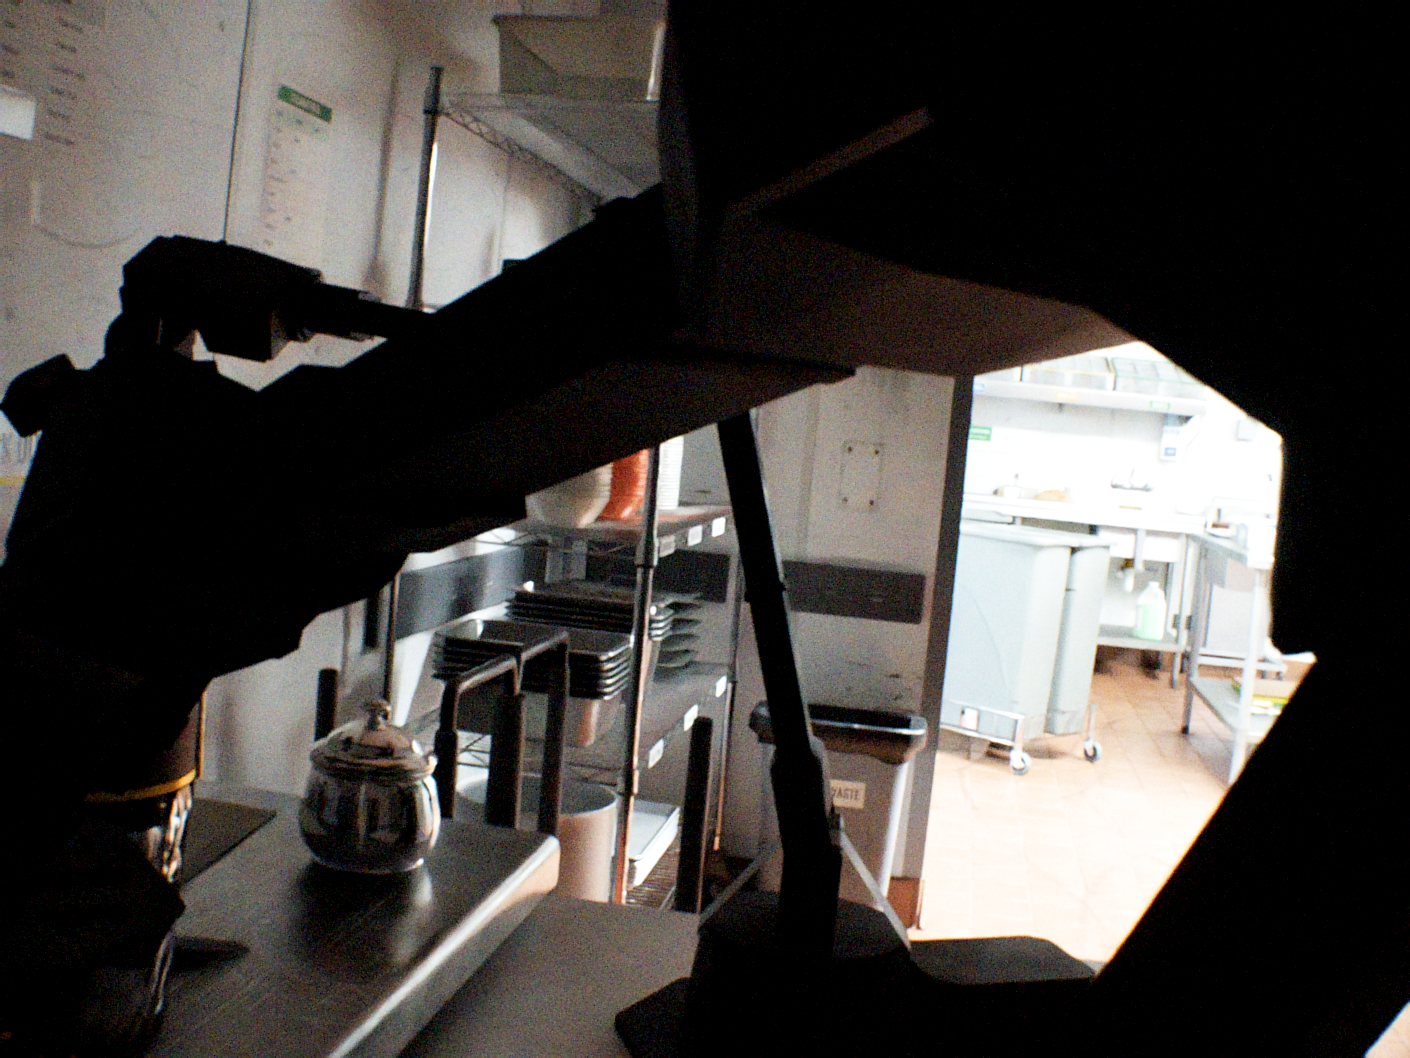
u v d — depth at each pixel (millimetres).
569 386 213
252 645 331
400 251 2628
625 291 200
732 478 879
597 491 2638
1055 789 5425
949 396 3663
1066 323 193
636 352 199
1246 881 136
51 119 1552
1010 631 5637
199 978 773
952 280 170
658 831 3355
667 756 3826
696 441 3771
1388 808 126
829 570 3711
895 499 3698
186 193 1870
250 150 2028
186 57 1822
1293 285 104
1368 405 108
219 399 295
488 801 2167
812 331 182
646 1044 884
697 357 205
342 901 924
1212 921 138
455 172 2858
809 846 857
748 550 881
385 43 2445
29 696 359
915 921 3732
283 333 900
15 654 379
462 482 264
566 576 3769
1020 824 4889
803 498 3732
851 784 3523
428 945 866
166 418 286
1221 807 138
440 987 861
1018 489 8153
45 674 380
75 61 1580
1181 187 111
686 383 220
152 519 280
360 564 299
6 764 367
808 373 222
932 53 126
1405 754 125
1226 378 109
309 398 260
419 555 2891
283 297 889
